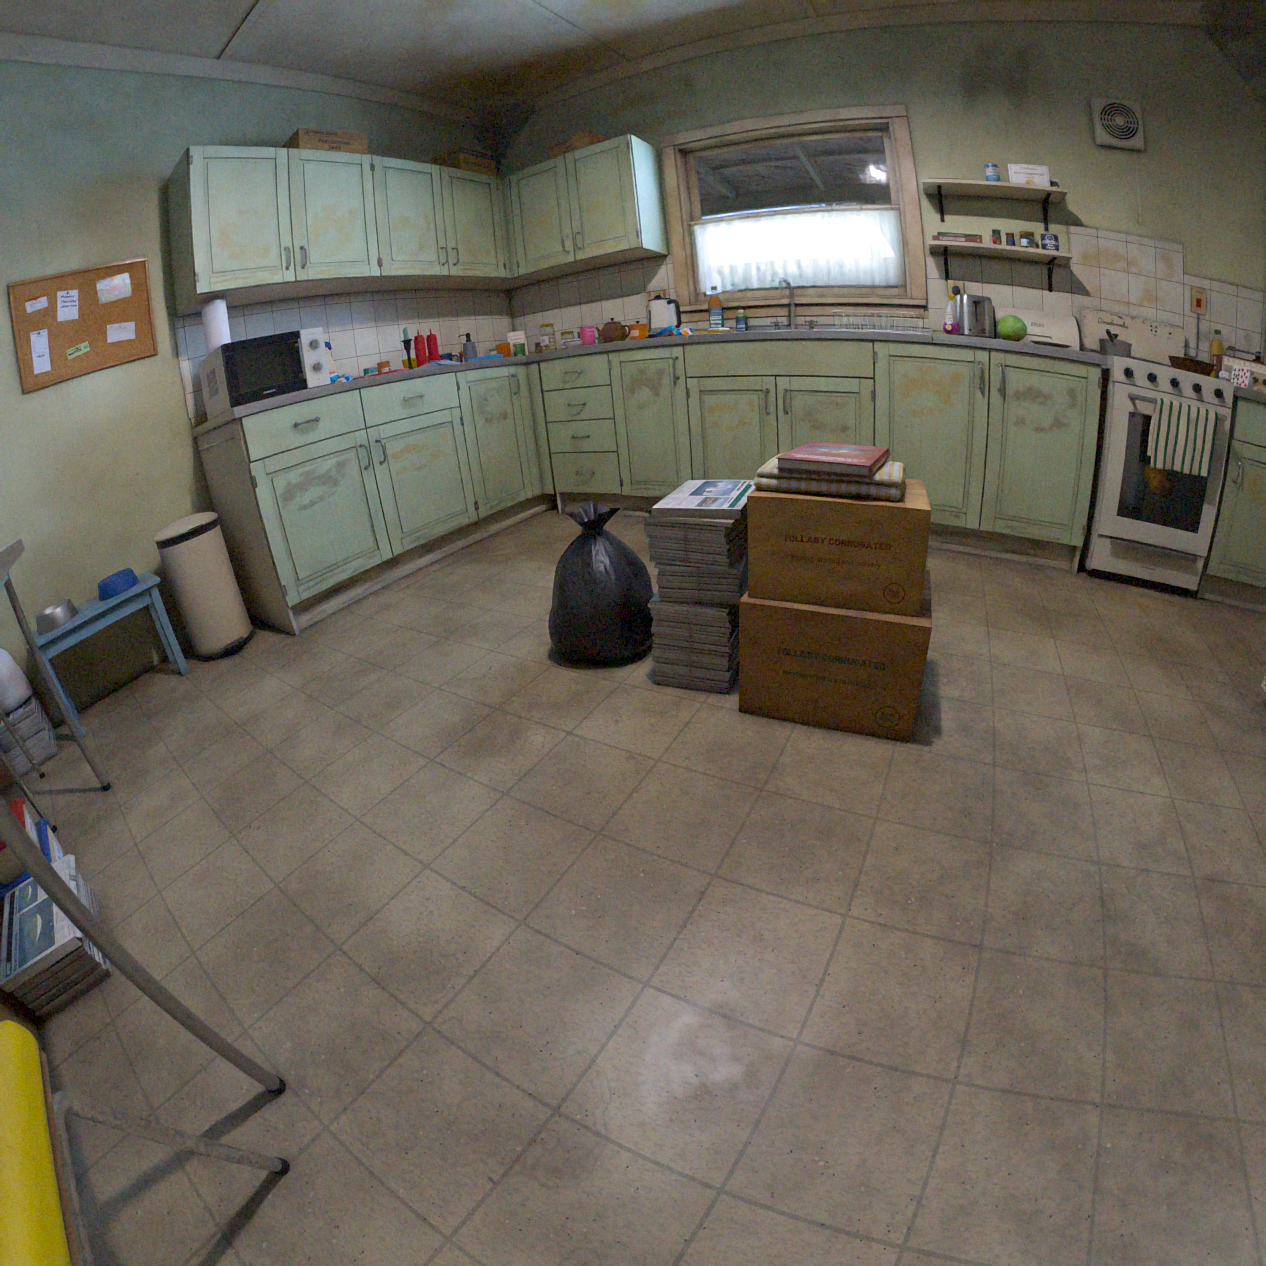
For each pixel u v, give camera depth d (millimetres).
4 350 952
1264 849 548
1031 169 1390
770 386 2151
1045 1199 281
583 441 2751
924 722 1142
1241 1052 303
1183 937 499
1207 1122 259
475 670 1554
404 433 2167
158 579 1541
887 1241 304
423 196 2117
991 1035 505
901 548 966
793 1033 588
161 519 1745
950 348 1696
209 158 1187
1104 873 671
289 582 1830
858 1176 388
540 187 2425
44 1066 178
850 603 1061
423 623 1888
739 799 1016
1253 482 1149
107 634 1593
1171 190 1114
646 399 2472
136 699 1550
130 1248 222
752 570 1124
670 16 1551
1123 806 783
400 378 2061
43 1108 144
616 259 2632
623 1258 335
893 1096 472
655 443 2556
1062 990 523
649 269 2695
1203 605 1427
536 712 1342
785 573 1095
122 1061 453
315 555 1912
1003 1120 392
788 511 1034
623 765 1140
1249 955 409
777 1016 616
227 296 1582
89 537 1465
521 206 2539
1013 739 1035
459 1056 586
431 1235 347
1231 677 1022
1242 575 1297
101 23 616
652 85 2084
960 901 720
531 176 2415
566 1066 576
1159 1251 174
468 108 2327
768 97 1878
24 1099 134
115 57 773
